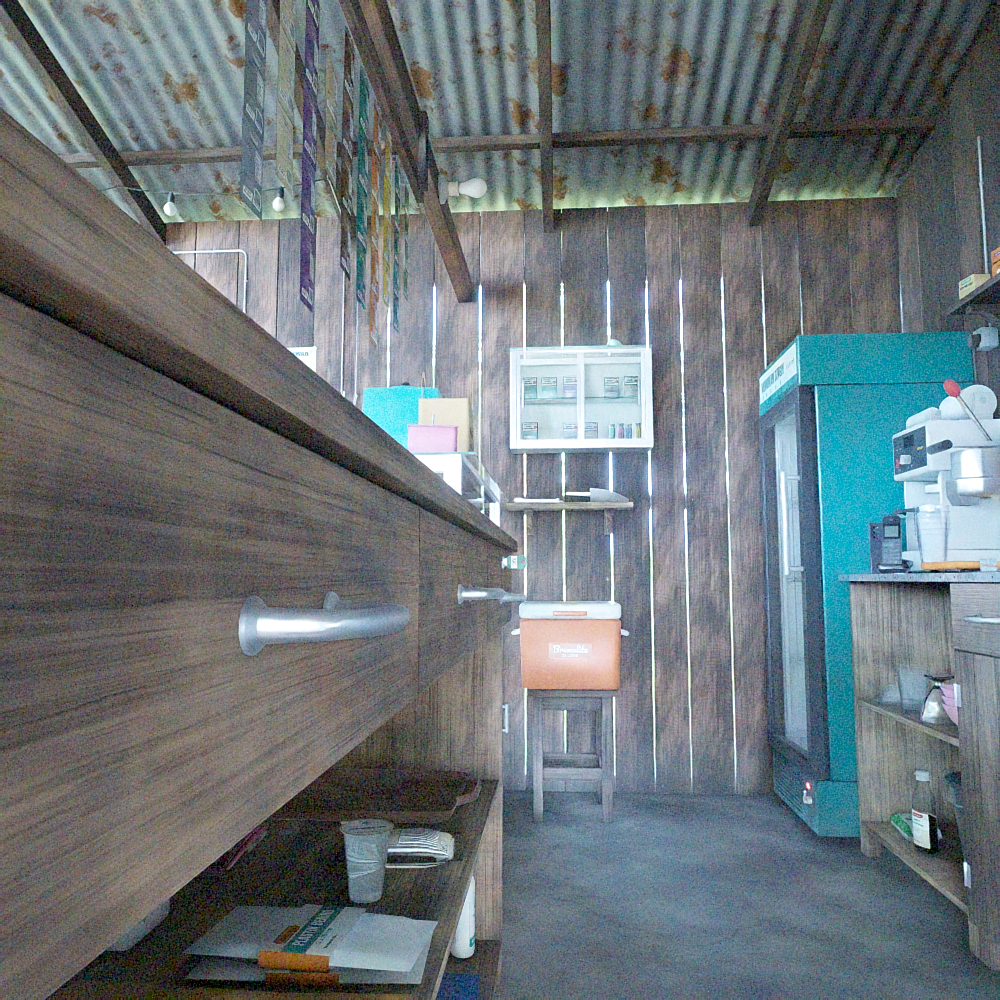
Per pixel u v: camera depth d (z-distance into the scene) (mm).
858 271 3258
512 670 3210
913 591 2501
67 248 159
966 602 1760
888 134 3051
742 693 3130
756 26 2653
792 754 2746
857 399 2630
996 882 1646
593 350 3170
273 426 315
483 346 3351
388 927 909
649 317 3307
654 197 3374
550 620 2816
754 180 3282
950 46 2705
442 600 740
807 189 3321
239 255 3479
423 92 2926
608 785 2748
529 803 2979
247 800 279
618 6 2601
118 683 198
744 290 3287
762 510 3131
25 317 165
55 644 174
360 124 1629
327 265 3443
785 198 3371
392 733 1740
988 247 2574
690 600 3182
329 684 378
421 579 629
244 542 278
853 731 2529
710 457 3231
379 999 770
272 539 305
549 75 2670
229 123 3071
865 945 1827
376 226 1759
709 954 1782
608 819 2737
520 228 3389
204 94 2943
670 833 2629
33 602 167
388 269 1885
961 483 1989
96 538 189
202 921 1002
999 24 2499
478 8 2619
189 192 3408
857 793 2510
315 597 358
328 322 3417
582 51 2739
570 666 2796
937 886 1949
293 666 328
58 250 157
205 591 247
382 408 2482
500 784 1711
